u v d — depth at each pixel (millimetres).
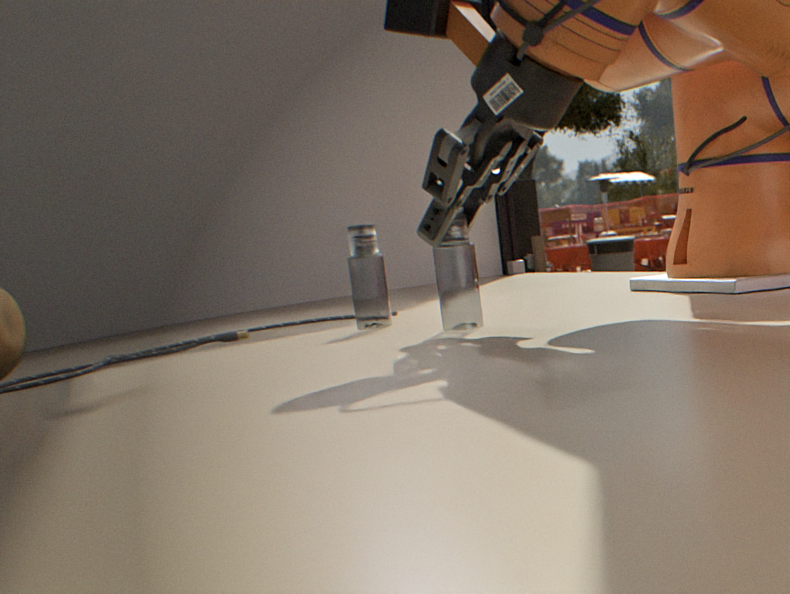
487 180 706
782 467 247
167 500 264
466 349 578
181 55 1374
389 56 1589
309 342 755
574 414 339
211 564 202
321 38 1509
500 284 1423
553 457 277
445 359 537
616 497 231
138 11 1311
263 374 562
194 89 1403
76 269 1357
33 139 1265
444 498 242
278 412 407
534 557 192
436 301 1142
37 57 1235
